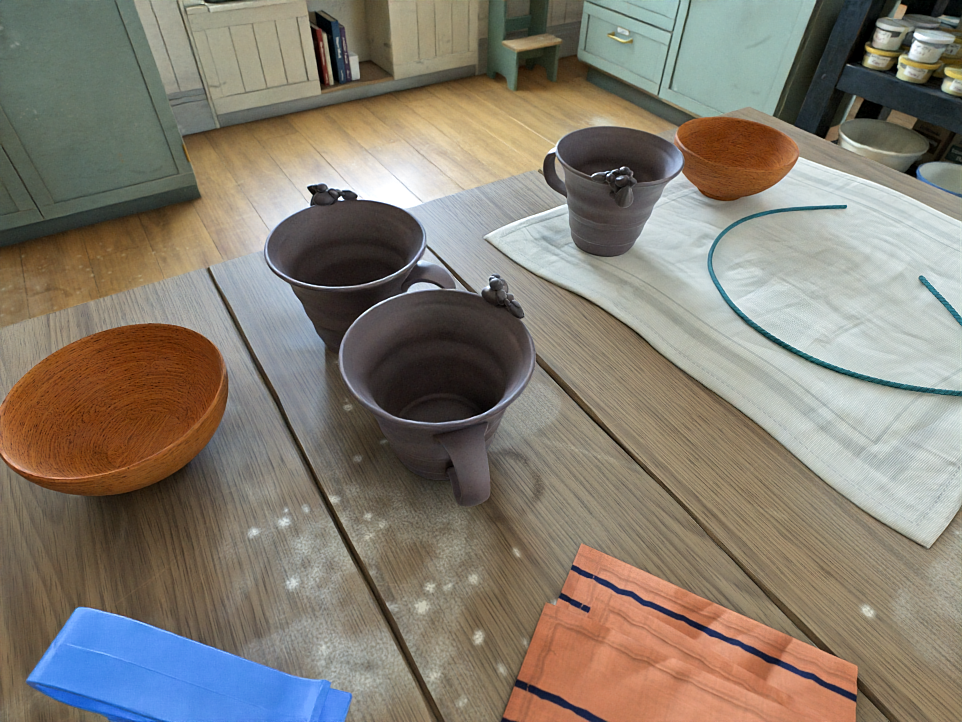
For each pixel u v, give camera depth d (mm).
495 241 542
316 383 413
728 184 559
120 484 302
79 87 1684
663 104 2681
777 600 311
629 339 453
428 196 2164
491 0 2796
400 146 2450
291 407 397
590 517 343
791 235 562
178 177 1974
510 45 2796
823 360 440
